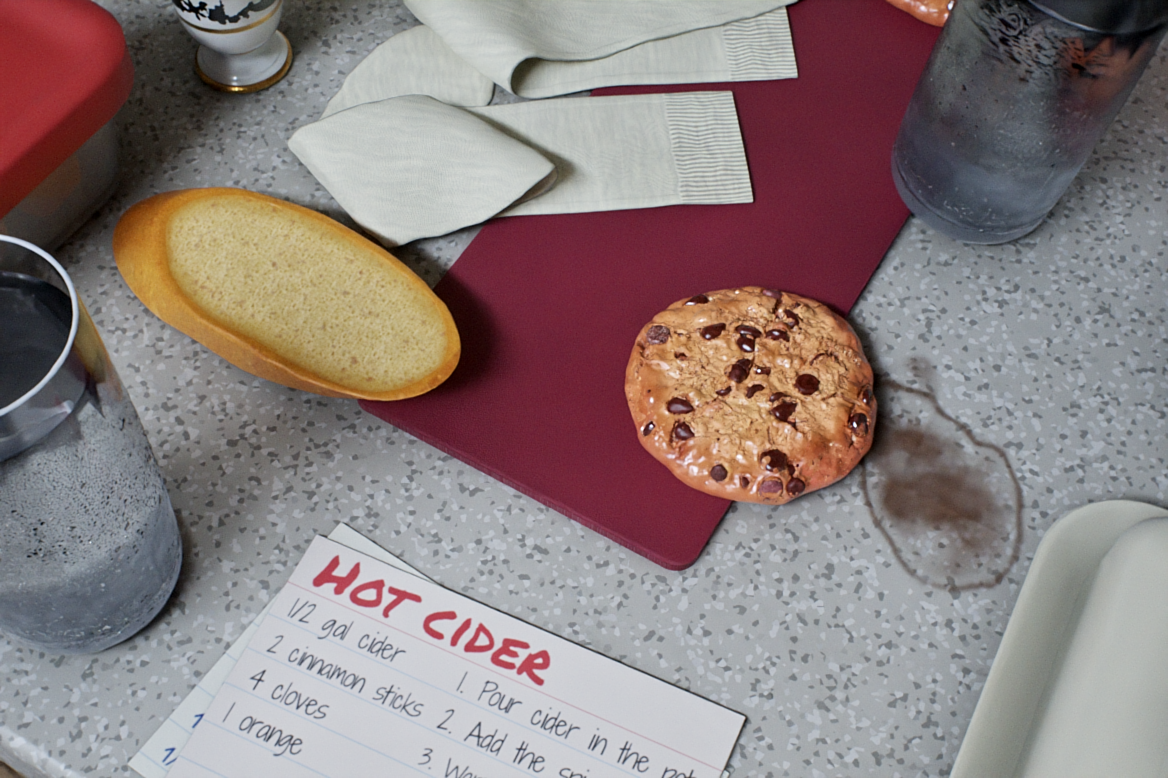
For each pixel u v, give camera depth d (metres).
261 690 0.493
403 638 0.503
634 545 0.521
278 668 0.497
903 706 0.495
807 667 0.502
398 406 0.549
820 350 0.547
